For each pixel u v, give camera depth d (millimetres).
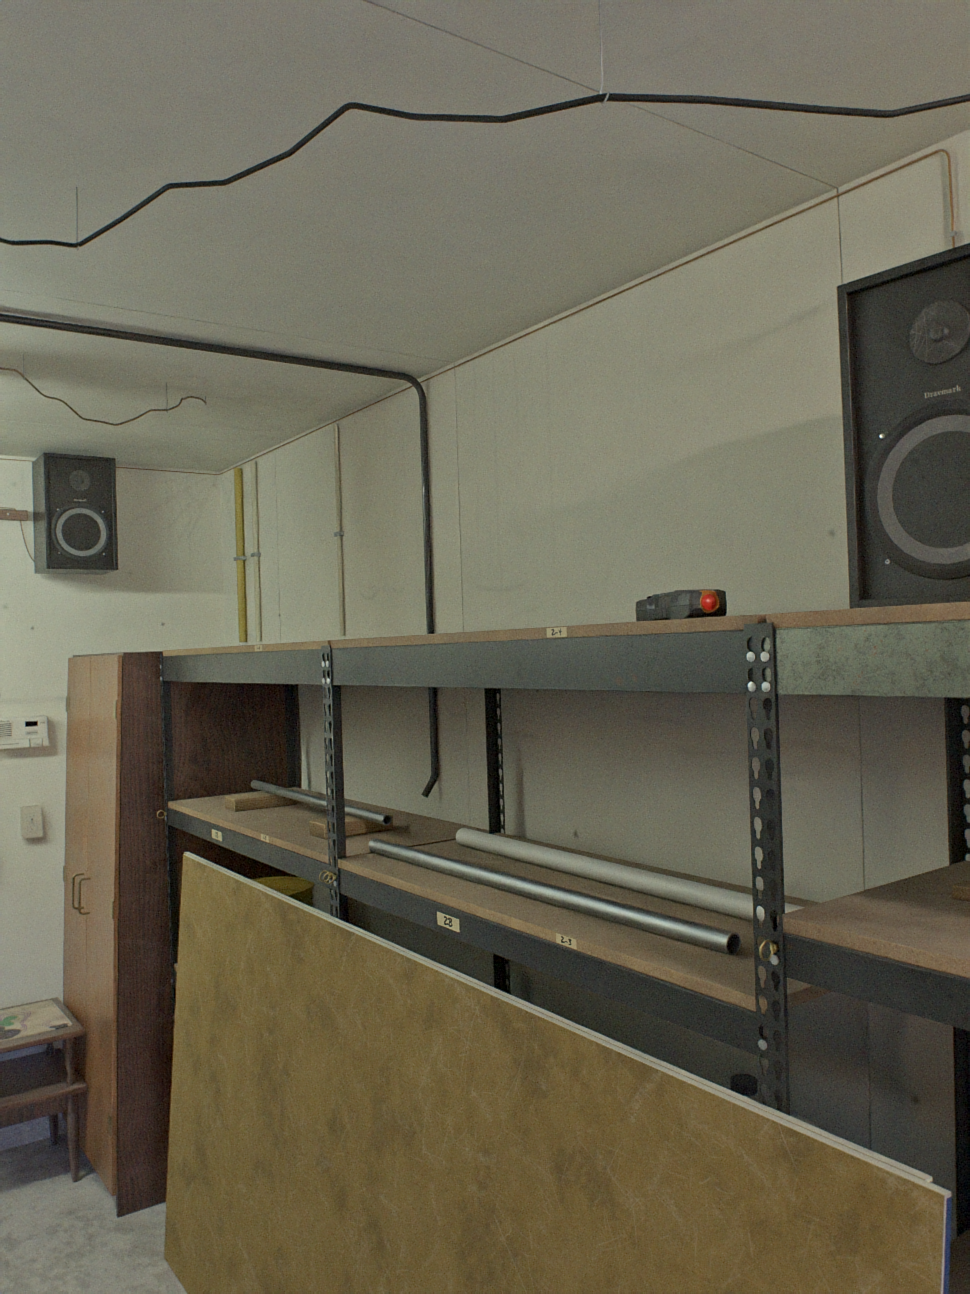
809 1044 1821
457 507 2730
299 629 3579
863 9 1228
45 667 3776
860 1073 1733
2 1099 3296
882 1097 1698
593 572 2280
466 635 1800
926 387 1191
